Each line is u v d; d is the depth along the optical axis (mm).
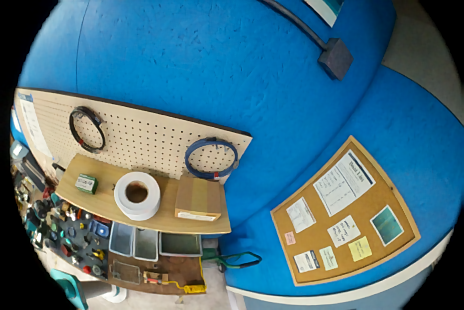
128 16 119
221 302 793
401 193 196
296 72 313
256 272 741
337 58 251
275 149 508
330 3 154
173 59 233
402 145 228
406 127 212
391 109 278
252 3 176
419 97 134
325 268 348
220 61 264
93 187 226
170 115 305
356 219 340
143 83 245
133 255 416
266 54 270
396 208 194
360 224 314
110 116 240
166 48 211
